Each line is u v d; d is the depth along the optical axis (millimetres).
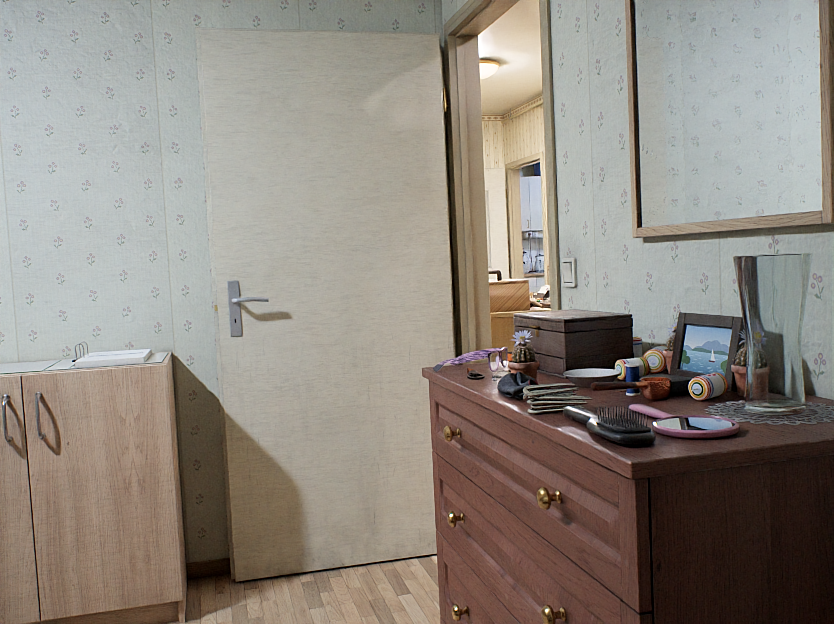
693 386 1378
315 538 3120
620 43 1927
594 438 1139
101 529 2641
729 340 1466
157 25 3003
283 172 3020
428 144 3151
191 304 3083
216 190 2965
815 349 1371
